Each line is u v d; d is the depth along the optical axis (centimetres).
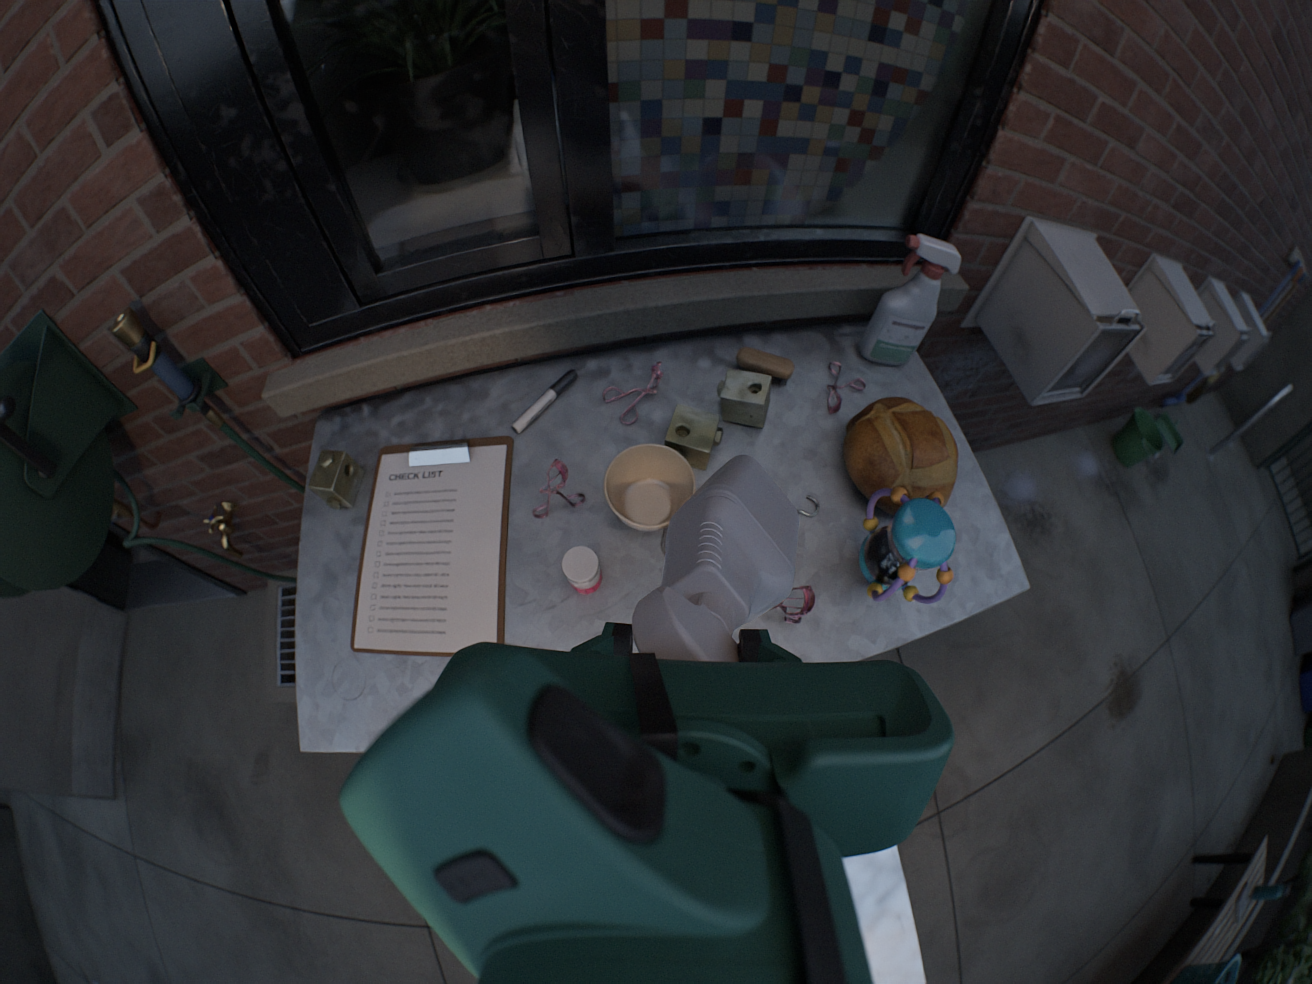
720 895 5.9
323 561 60.5
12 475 26.3
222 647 129.8
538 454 68.4
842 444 69.3
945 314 87.0
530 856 6.2
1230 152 30.8
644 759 8.1
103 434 48.1
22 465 28.5
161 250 36.8
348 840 104.8
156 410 58.7
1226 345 75.8
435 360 67.0
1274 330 121.1
